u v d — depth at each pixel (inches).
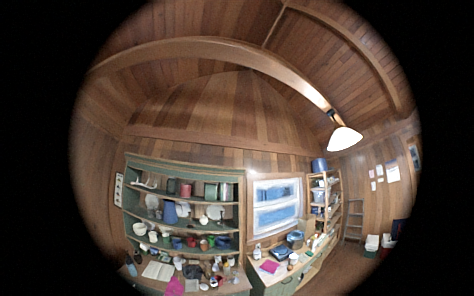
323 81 44.85
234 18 19.77
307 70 48.78
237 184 30.31
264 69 13.07
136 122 27.91
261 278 11.18
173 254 14.93
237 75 72.95
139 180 21.28
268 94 75.78
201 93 50.27
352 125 42.51
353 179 41.07
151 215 16.22
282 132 61.71
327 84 43.77
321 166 48.93
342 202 44.06
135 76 15.97
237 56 10.62
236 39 39.13
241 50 9.52
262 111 62.23
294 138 64.83
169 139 33.69
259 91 72.37
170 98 40.97
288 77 14.00
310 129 81.96
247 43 44.32
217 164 39.43
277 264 17.31
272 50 54.77
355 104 32.58
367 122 28.87
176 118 38.97
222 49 9.07
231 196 28.98
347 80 28.13
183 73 41.97
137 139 26.58
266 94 74.39
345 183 48.05
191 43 6.73
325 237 22.53
